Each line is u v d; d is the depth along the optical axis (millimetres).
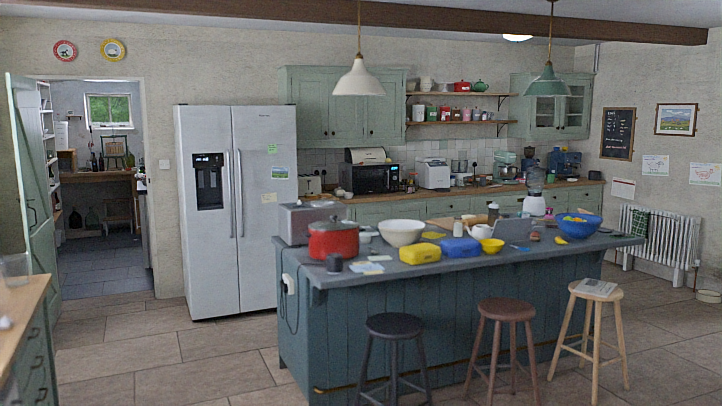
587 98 6009
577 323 3653
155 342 3947
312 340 2876
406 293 3063
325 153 5229
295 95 4687
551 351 3600
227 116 4037
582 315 3659
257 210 4251
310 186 4858
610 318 4372
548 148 6320
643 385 3323
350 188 4941
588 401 3145
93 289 5099
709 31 4781
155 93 4544
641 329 4155
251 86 4852
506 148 6078
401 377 3148
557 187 5677
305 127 4780
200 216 4083
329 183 5298
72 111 7155
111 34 4340
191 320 4352
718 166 4790
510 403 3126
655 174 5381
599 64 5930
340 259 2623
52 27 4173
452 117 5611
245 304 4343
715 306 4628
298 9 3321
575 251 3127
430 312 3152
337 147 4926
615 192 5850
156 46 4487
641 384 3335
